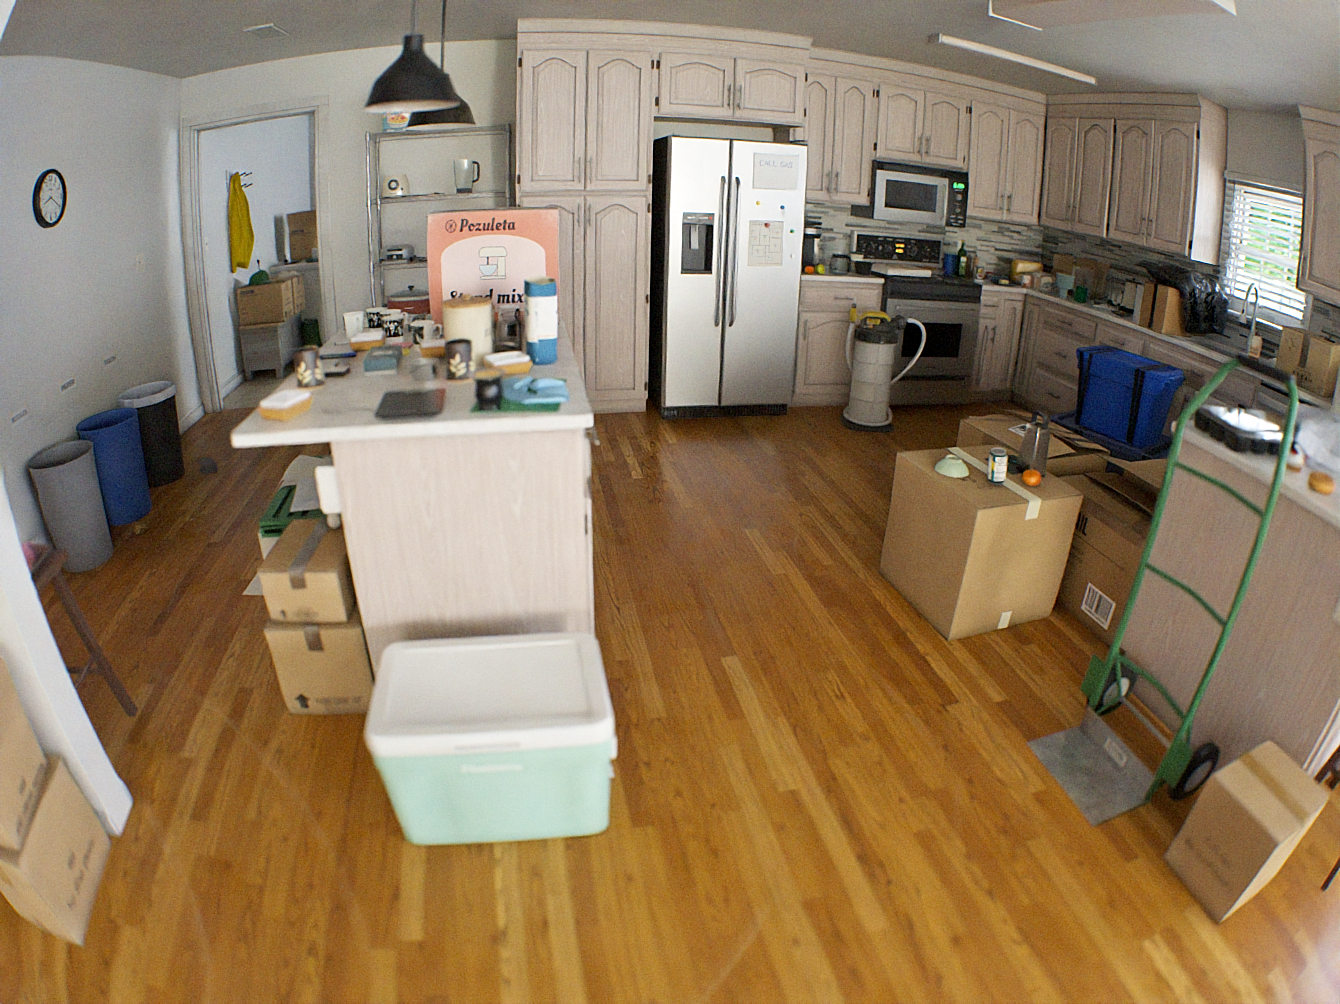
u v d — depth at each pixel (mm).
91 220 2874
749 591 2751
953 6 2784
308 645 1880
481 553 1850
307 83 3943
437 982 1221
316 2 2682
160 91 3406
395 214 4431
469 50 4107
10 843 886
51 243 2503
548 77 3750
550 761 1509
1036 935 1310
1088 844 1545
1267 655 1536
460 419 1697
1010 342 5042
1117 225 4159
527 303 2119
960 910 1413
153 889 1255
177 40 2701
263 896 1339
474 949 1315
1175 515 1936
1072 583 2570
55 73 2144
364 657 1935
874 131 4526
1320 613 1351
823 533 3212
